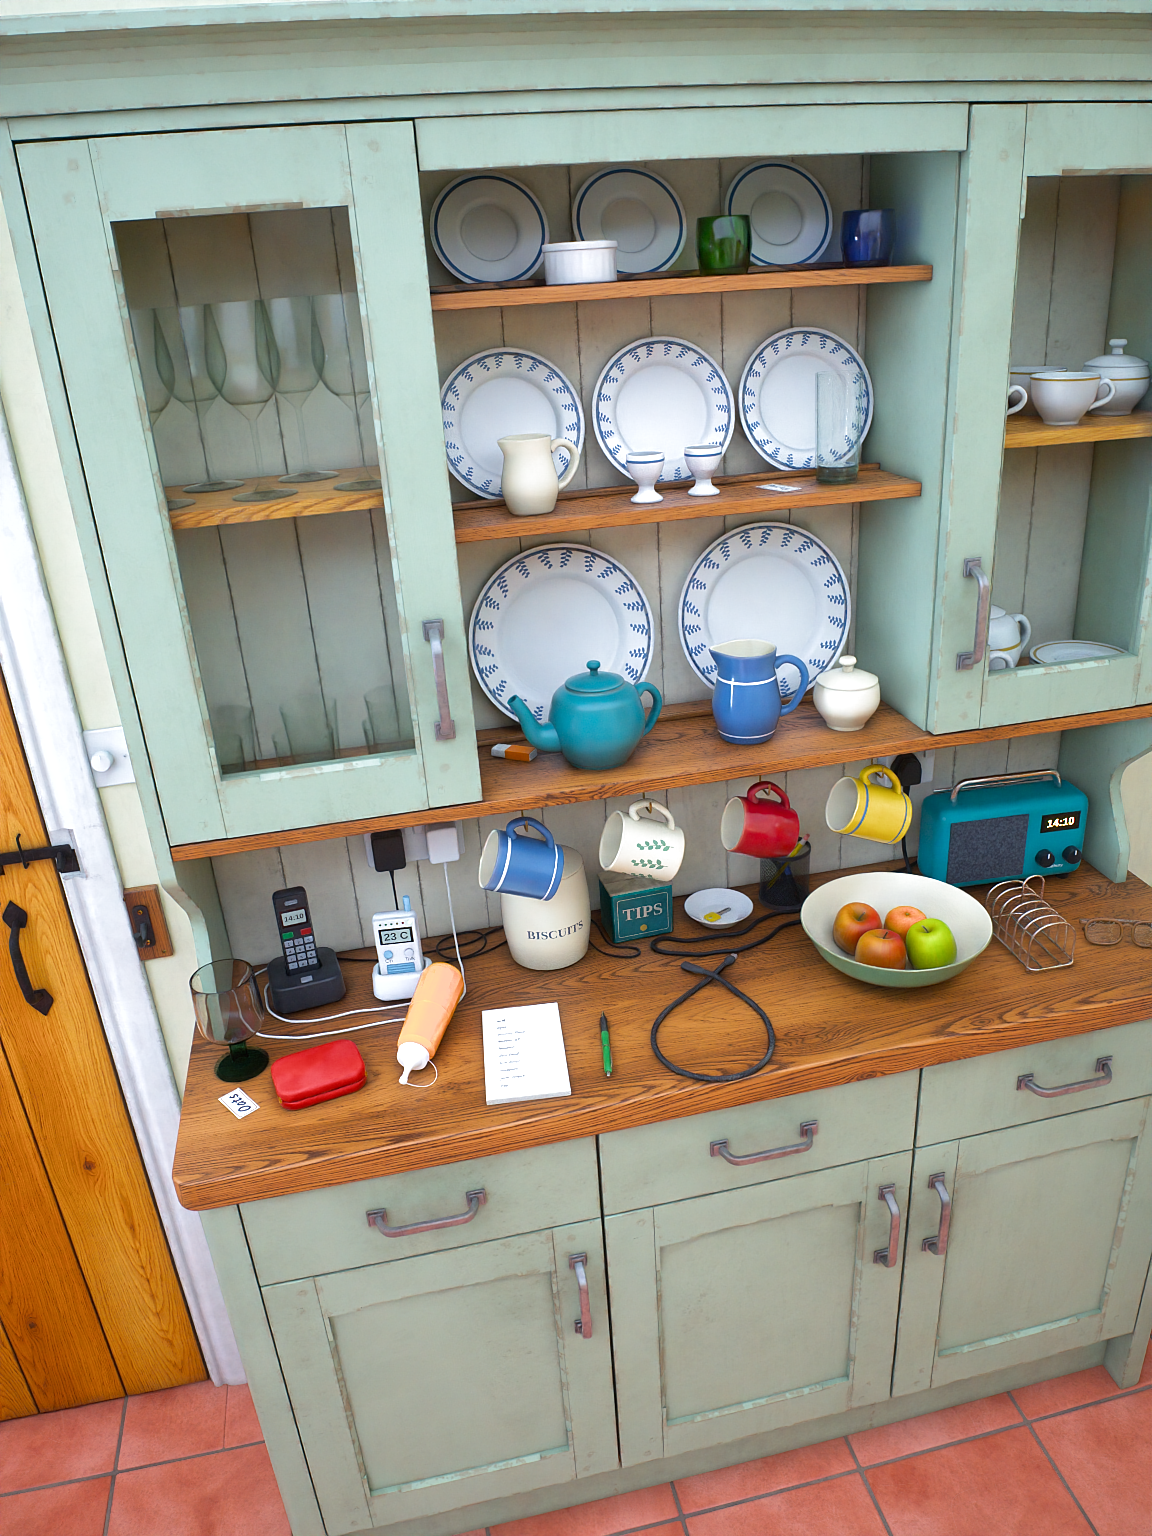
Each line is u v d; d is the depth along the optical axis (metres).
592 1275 1.545
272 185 1.113
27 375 1.368
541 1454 1.679
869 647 1.693
